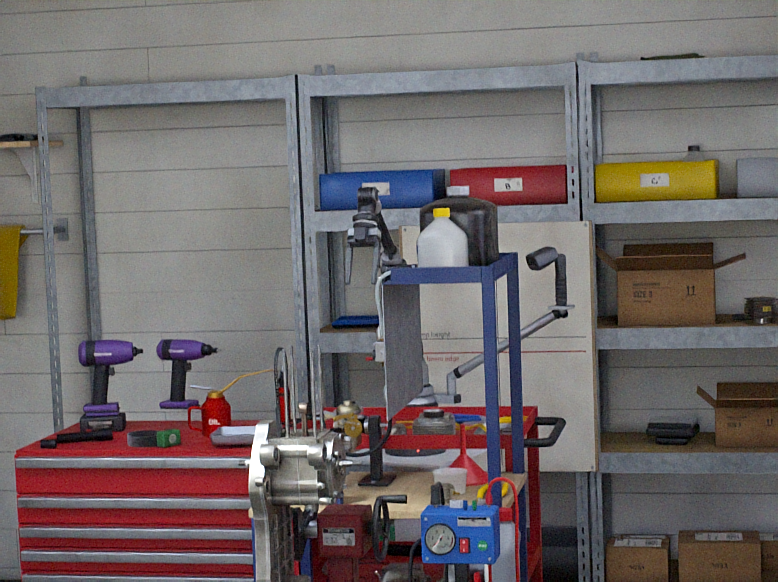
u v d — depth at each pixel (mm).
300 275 5653
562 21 5803
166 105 6092
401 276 3576
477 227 3674
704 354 5812
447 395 4878
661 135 5773
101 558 4234
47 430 6305
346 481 3952
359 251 6013
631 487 5901
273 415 6130
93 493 4379
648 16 5746
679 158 5769
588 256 5435
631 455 5495
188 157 6104
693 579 5529
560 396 5494
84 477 4253
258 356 6121
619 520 5920
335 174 5641
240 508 4151
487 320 3547
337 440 3058
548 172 5508
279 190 6050
